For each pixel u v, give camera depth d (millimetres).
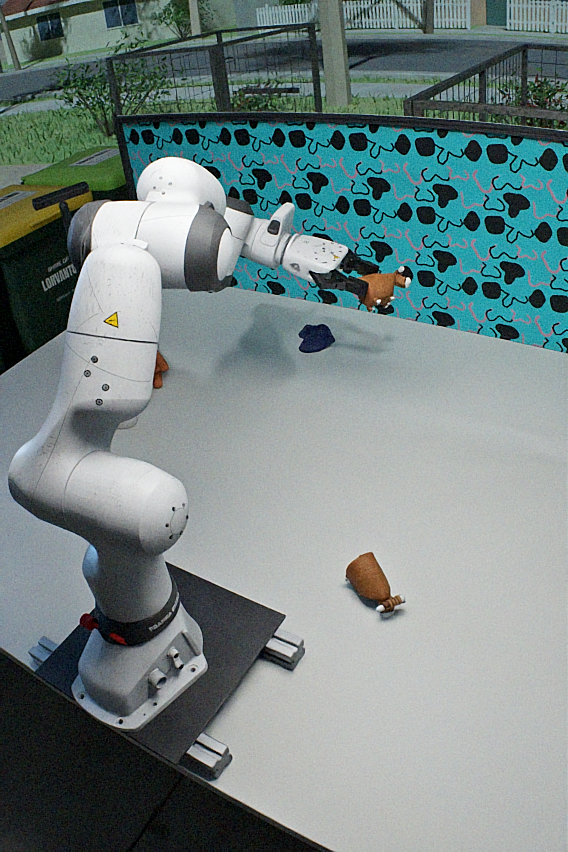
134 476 729
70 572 1192
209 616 1031
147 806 1634
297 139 1654
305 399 1557
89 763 1747
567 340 1586
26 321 2776
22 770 1731
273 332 1826
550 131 1293
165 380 1687
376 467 1343
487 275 1604
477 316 1689
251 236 1230
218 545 1215
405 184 1575
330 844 764
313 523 1237
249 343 1792
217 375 1680
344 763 856
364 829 776
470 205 1518
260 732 908
